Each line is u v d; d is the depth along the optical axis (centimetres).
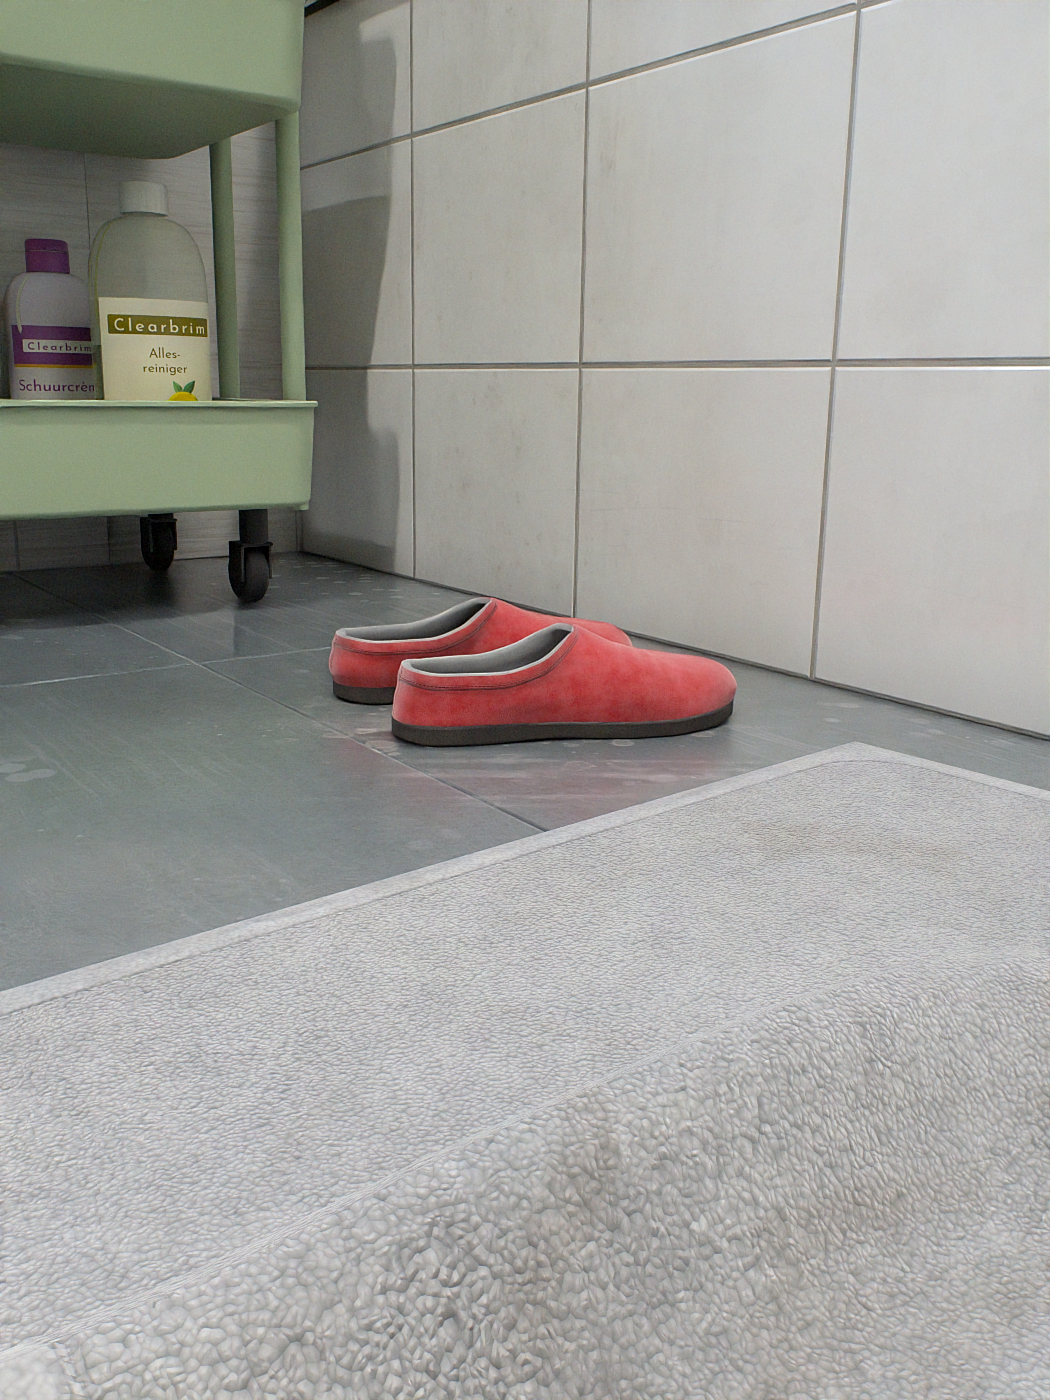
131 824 52.8
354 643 72.1
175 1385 17.5
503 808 55.6
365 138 117.1
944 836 50.2
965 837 50.2
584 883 44.9
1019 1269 25.3
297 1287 19.0
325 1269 19.4
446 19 104.3
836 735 68.2
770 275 79.4
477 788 58.2
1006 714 69.6
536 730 65.7
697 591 88.5
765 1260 23.6
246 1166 28.2
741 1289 23.0
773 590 82.6
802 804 53.8
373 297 119.6
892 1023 28.4
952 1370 22.7
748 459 82.9
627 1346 21.4
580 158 92.8
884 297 72.7
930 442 71.4
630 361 91.1
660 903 43.2
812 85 74.9
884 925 41.7
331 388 128.7
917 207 70.1
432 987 36.9
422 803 56.0
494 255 103.0
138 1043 33.6
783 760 63.4
